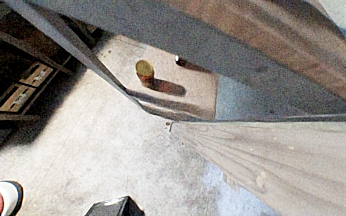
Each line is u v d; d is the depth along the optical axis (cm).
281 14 6.5
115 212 70.3
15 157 74.6
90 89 106.9
